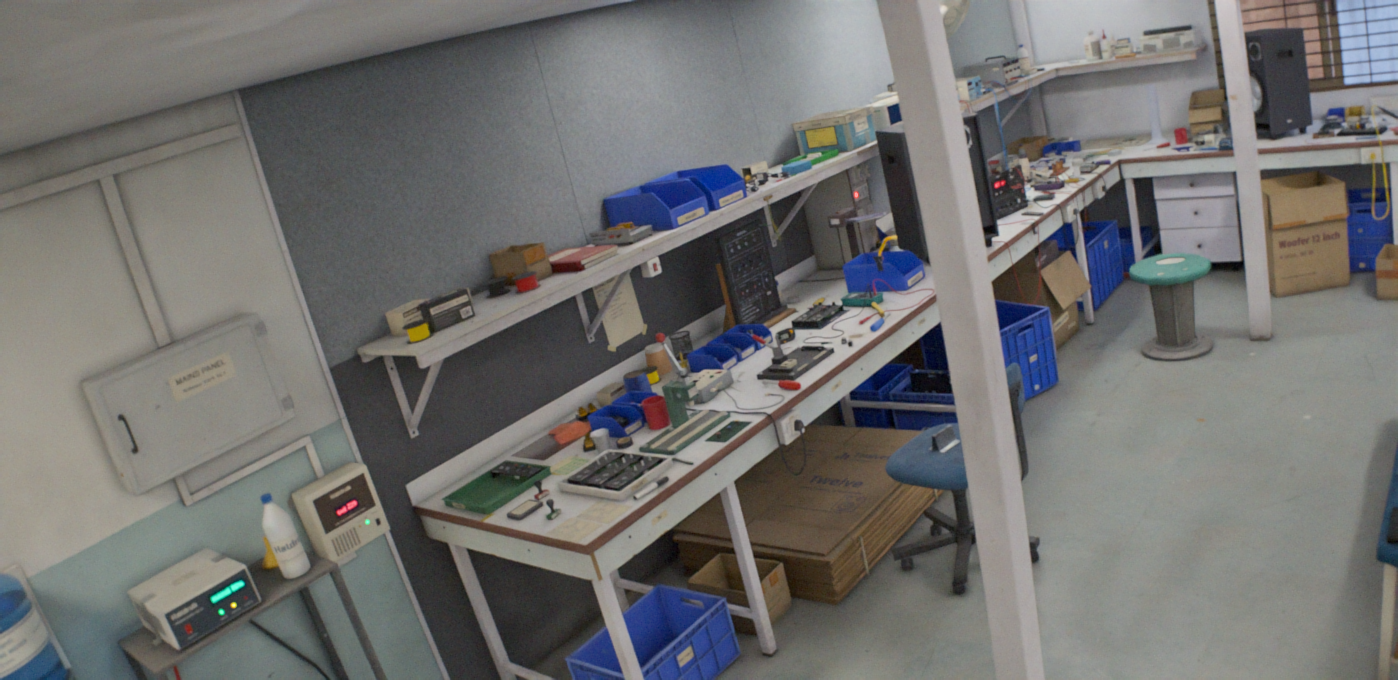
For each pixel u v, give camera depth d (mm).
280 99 2951
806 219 5049
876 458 4321
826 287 4762
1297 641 2798
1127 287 6277
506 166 3640
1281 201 5259
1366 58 7143
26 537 2411
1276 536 3335
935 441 3658
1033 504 4032
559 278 3441
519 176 3687
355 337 3194
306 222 3044
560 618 3887
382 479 3281
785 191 4298
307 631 3066
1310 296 5346
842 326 4125
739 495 4307
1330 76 5794
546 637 3834
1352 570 3026
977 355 2289
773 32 4817
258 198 2915
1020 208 5338
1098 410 4697
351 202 3163
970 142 4593
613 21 4016
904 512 4077
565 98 3841
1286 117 5529
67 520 2496
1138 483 3957
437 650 3444
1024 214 5196
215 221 2812
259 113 2901
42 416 2444
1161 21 6305
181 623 2428
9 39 1113
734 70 4601
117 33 1332
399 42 2996
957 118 2166
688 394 3353
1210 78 6250
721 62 4530
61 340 2480
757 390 3646
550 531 2923
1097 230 6379
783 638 3586
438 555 3455
